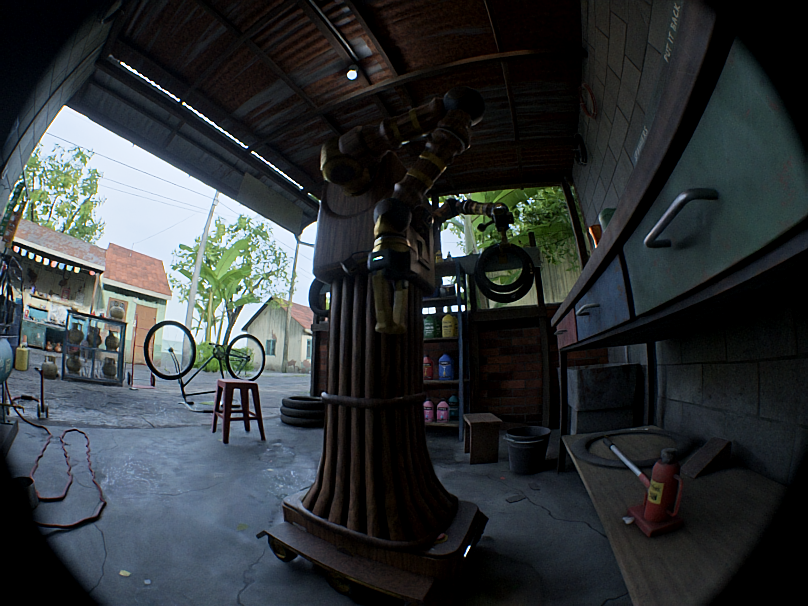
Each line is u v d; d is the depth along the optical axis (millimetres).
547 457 1402
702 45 52
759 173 63
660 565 185
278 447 1635
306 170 2824
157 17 637
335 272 654
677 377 859
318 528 540
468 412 2291
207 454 1228
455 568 407
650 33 415
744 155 72
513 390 2268
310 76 1578
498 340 2421
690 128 122
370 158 572
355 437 572
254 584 386
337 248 655
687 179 155
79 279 4517
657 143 172
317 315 3286
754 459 269
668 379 946
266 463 1305
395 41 1289
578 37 975
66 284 4043
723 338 535
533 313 2257
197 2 659
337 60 1443
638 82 686
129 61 854
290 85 1590
